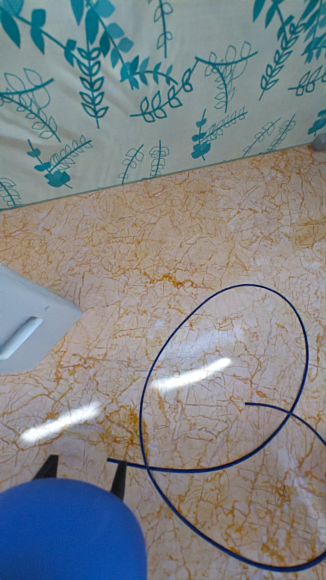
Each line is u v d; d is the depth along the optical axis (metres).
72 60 0.159
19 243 0.250
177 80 0.193
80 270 0.244
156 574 0.166
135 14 0.148
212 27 0.167
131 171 0.270
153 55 0.171
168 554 0.170
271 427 0.203
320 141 0.315
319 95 0.257
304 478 0.191
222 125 0.251
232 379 0.215
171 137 0.244
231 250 0.263
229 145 0.282
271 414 0.206
